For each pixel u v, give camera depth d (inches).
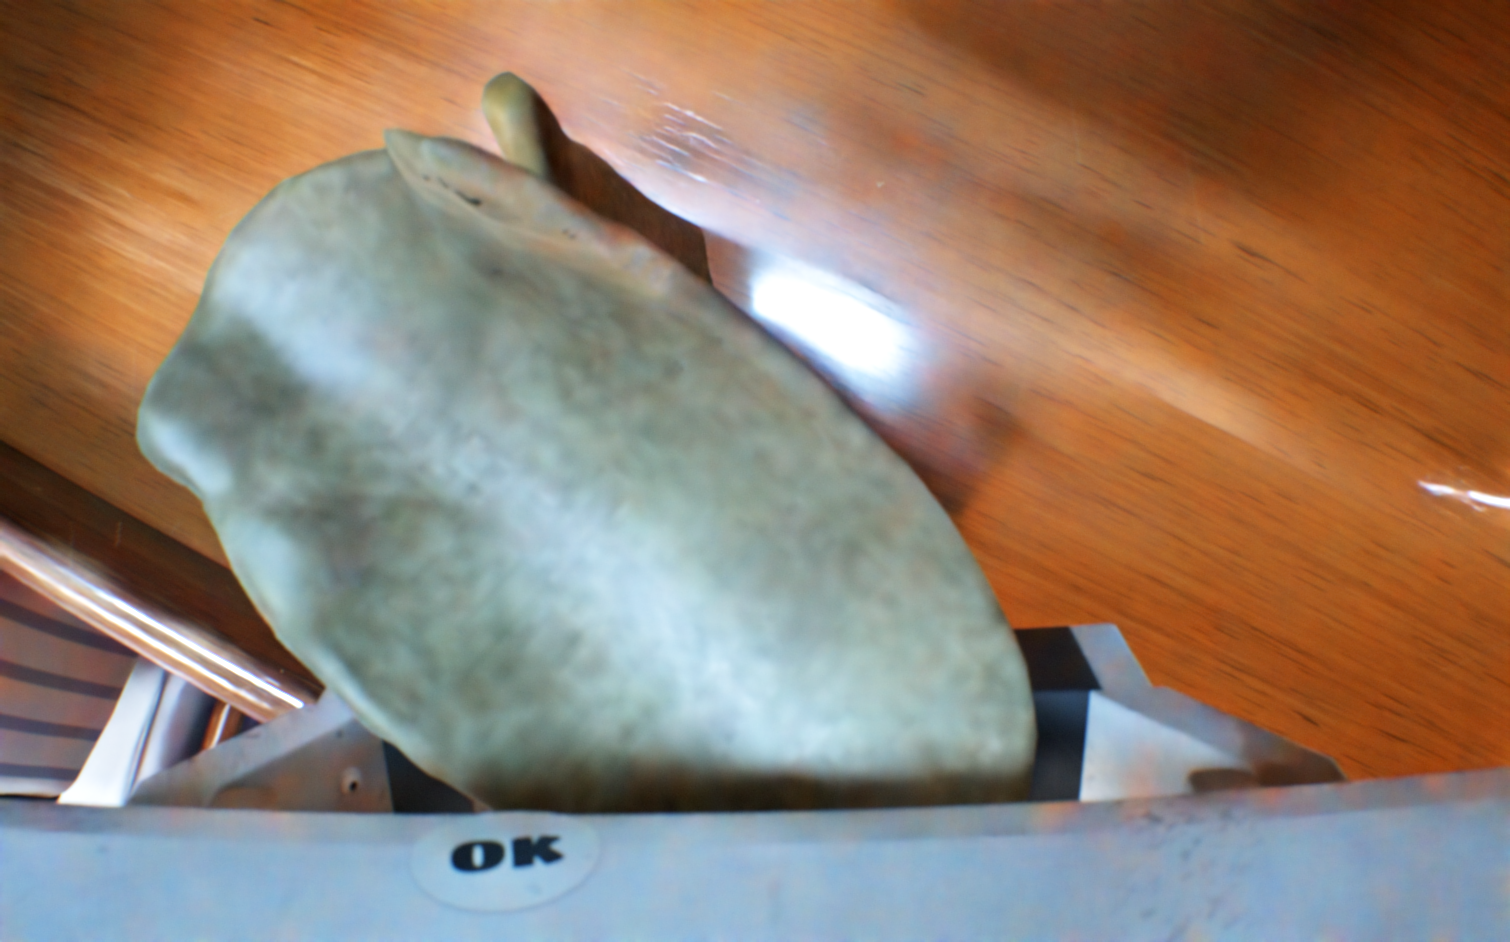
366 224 4.30
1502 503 11.77
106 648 21.41
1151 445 12.02
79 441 12.93
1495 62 11.34
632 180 12.18
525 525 4.60
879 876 3.09
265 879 3.08
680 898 3.03
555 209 3.49
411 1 12.18
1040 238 11.92
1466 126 11.44
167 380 4.21
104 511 12.64
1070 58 11.72
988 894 3.01
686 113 12.07
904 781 4.40
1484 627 11.91
